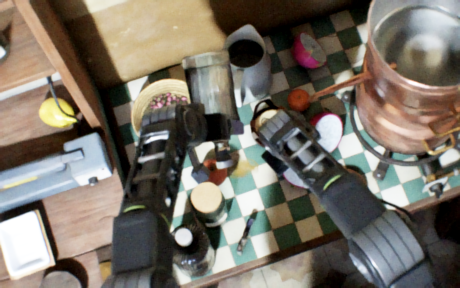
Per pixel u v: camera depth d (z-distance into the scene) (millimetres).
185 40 1898
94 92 1844
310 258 2513
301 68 1964
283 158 1366
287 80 1957
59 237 1719
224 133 1416
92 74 1897
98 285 1679
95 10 1654
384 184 1854
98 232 1717
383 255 1145
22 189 1712
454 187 1841
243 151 1905
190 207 1868
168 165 1192
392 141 1707
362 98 1701
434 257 2485
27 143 1797
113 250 1090
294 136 1394
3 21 1493
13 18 1493
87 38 1744
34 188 1710
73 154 1686
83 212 1734
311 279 2491
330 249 2518
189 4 1757
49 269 1697
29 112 1822
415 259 1157
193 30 1867
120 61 1886
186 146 1356
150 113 1295
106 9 1665
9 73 1455
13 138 1803
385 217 1174
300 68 1964
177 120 1275
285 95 1943
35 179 1717
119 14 1699
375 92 1604
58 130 1802
